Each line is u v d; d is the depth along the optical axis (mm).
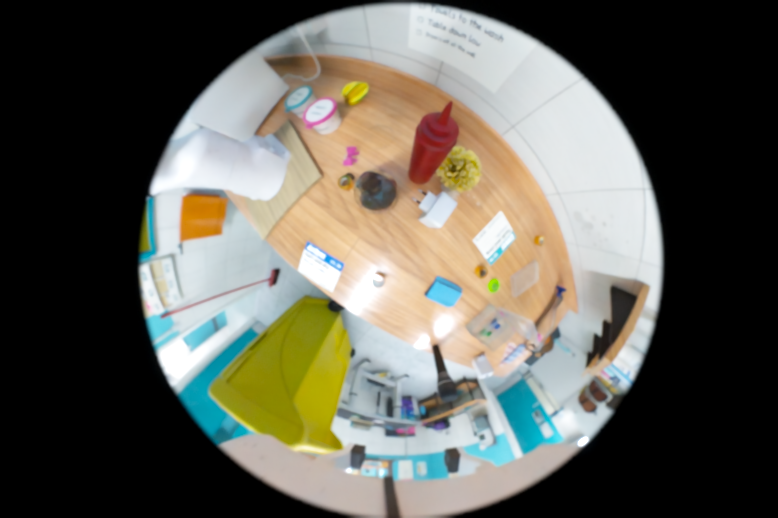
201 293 396
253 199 242
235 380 261
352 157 255
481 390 1619
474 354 431
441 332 387
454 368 1753
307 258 316
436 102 193
